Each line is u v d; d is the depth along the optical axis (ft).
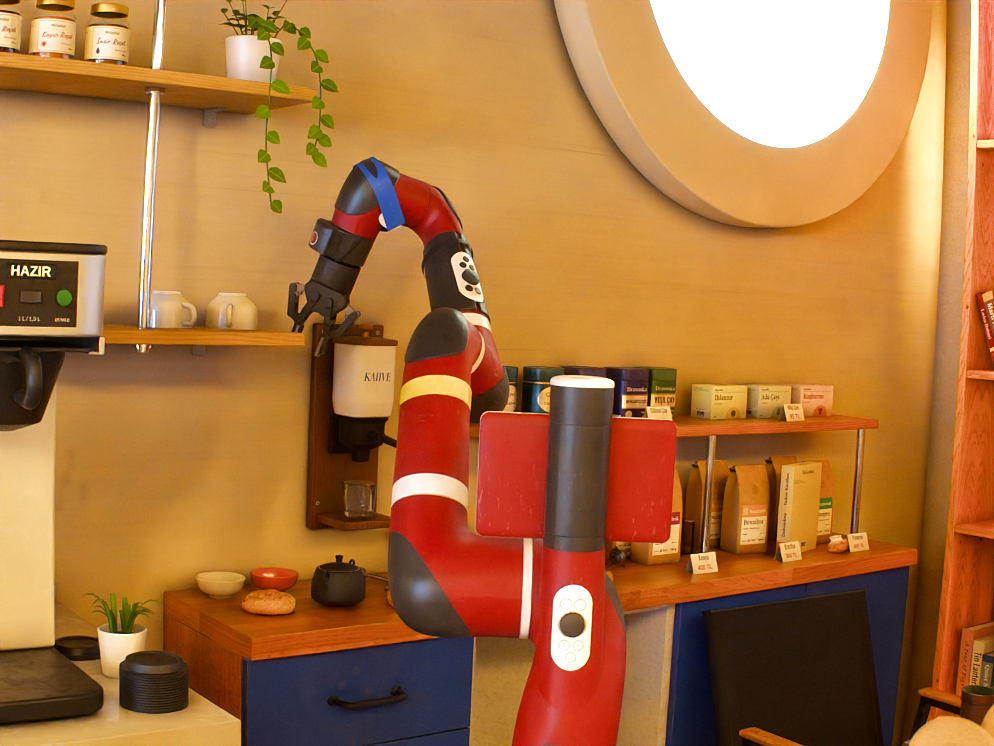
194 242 7.946
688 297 10.450
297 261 8.378
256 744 7.173
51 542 6.092
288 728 7.290
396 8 8.669
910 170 12.096
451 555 5.900
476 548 5.940
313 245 7.625
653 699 9.176
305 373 8.471
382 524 8.408
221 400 8.131
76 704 5.432
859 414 11.860
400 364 8.896
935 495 12.484
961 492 11.289
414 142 8.834
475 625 5.882
